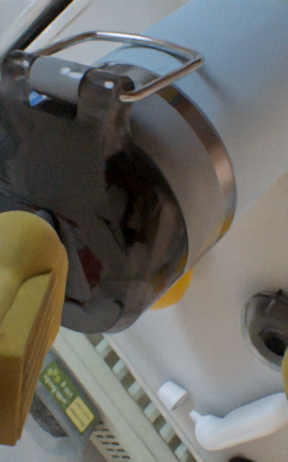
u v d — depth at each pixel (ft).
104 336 2.545
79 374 2.499
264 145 0.776
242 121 0.745
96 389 2.526
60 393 2.435
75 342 2.525
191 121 0.702
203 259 1.934
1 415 0.386
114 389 2.577
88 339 2.566
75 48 1.757
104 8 1.615
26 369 0.373
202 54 0.704
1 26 1.890
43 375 2.408
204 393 2.360
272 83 0.788
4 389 0.377
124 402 2.590
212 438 2.240
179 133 0.689
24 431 2.690
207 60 0.753
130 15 1.578
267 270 1.794
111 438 2.631
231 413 2.211
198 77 0.733
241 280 1.884
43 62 0.662
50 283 0.440
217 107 0.727
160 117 0.687
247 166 0.755
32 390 0.423
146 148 0.663
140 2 1.538
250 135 0.754
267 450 2.320
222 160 0.720
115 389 2.580
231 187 0.738
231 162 0.731
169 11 1.502
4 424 0.389
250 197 0.792
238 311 1.973
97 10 1.633
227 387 2.246
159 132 0.678
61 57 1.811
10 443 0.396
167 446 2.660
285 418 1.968
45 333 0.448
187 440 2.629
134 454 2.579
